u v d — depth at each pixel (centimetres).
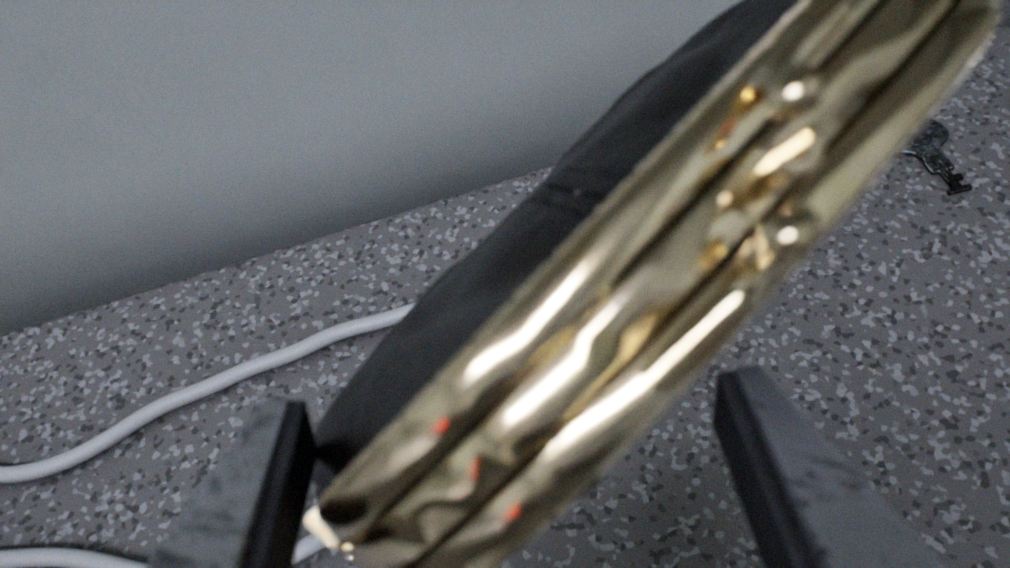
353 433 9.3
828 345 26.7
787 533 7.8
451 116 32.3
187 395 27.9
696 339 6.2
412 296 30.1
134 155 29.3
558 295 6.3
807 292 28.1
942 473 23.5
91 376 29.6
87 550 24.8
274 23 27.2
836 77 6.7
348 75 29.5
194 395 27.9
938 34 7.0
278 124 30.2
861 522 7.6
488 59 30.8
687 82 9.2
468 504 6.5
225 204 32.1
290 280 31.4
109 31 25.7
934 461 23.8
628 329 6.3
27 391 29.5
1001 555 21.9
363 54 29.1
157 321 30.9
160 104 28.1
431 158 33.6
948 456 23.8
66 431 28.2
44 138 27.8
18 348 30.9
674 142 6.5
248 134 30.1
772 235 5.4
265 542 8.0
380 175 33.4
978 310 26.8
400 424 6.6
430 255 31.3
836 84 6.7
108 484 26.7
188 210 31.8
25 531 26.0
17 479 26.8
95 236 31.4
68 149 28.3
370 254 31.7
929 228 29.2
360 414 9.3
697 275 6.3
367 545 7.4
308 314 30.2
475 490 6.5
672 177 6.4
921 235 29.0
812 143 5.6
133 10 25.5
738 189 6.2
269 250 34.6
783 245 5.4
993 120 32.1
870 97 7.1
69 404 28.9
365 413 9.1
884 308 27.3
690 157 6.4
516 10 29.6
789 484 8.1
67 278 32.5
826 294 27.9
